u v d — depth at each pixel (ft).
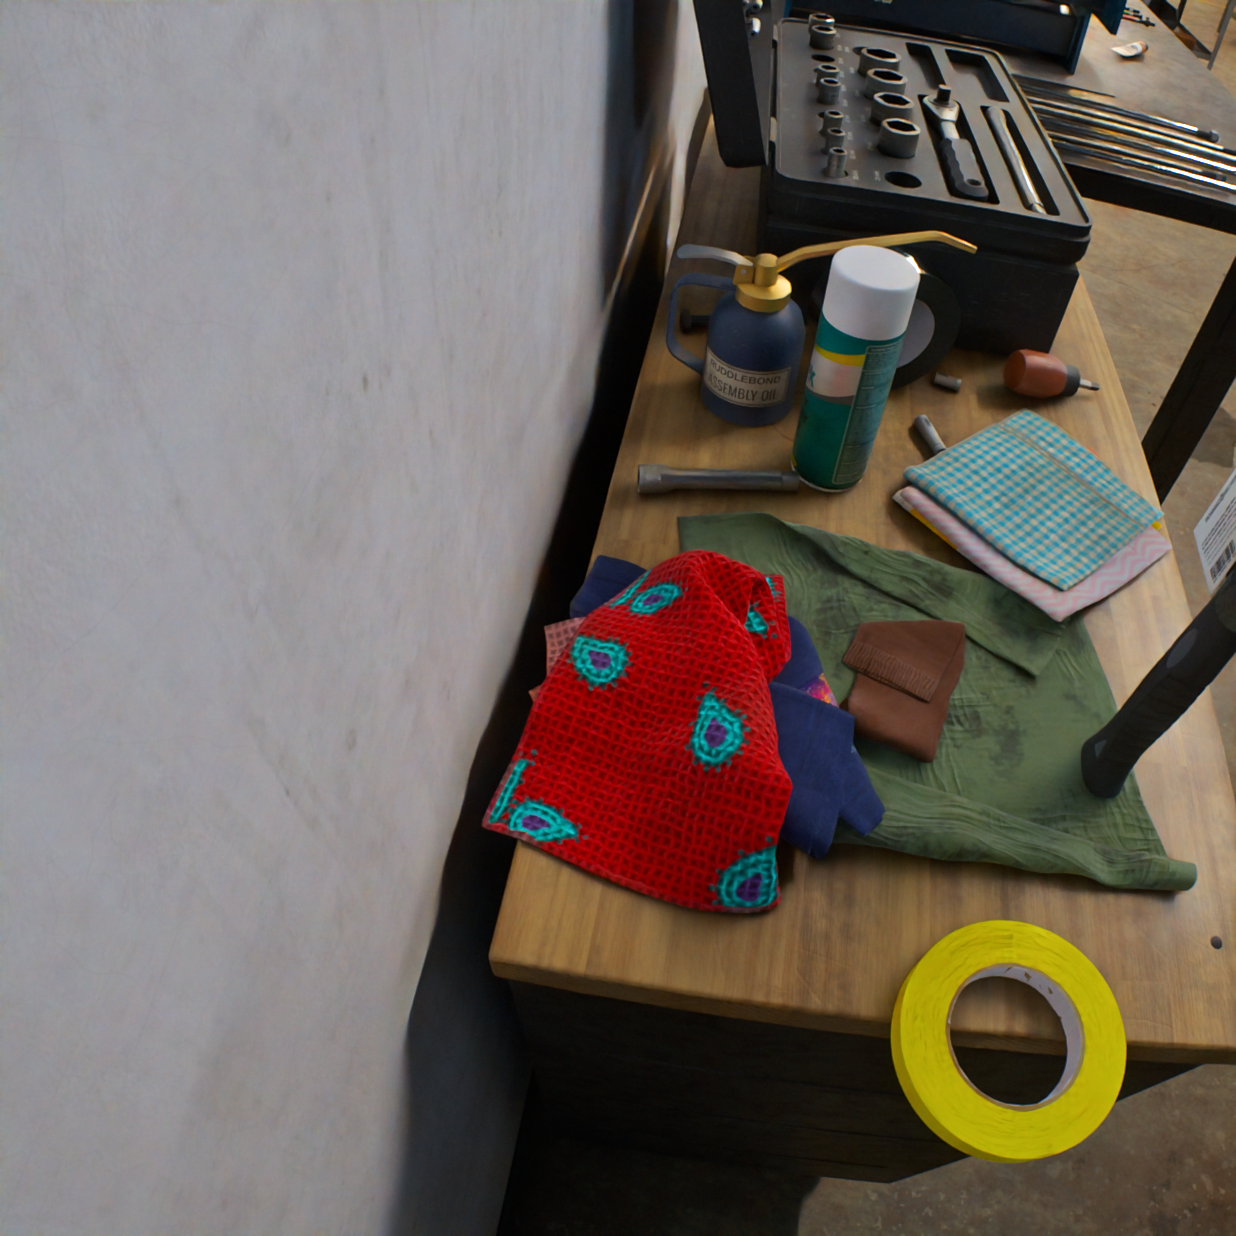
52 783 0.593
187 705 0.772
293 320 0.852
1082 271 9.447
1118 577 2.179
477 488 1.649
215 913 0.866
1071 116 4.777
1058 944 1.563
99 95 0.511
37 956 0.587
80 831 0.632
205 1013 0.860
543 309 1.941
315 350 0.912
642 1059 2.141
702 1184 4.013
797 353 2.375
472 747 1.927
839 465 2.274
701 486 2.308
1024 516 2.275
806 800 1.686
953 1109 1.383
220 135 0.659
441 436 1.388
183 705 0.765
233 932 0.911
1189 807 1.808
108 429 0.603
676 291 2.404
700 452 2.438
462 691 1.770
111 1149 0.693
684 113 4.269
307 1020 1.153
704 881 1.644
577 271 2.247
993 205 2.471
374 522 1.167
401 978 1.603
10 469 0.511
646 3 2.580
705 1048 1.963
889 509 2.331
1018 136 2.891
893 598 2.141
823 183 2.457
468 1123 2.518
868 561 2.176
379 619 1.243
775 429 2.510
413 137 1.052
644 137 3.030
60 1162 0.618
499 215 1.483
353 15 0.825
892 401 2.615
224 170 0.678
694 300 2.902
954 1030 1.529
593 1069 2.349
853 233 2.562
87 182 0.523
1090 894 1.686
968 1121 1.370
